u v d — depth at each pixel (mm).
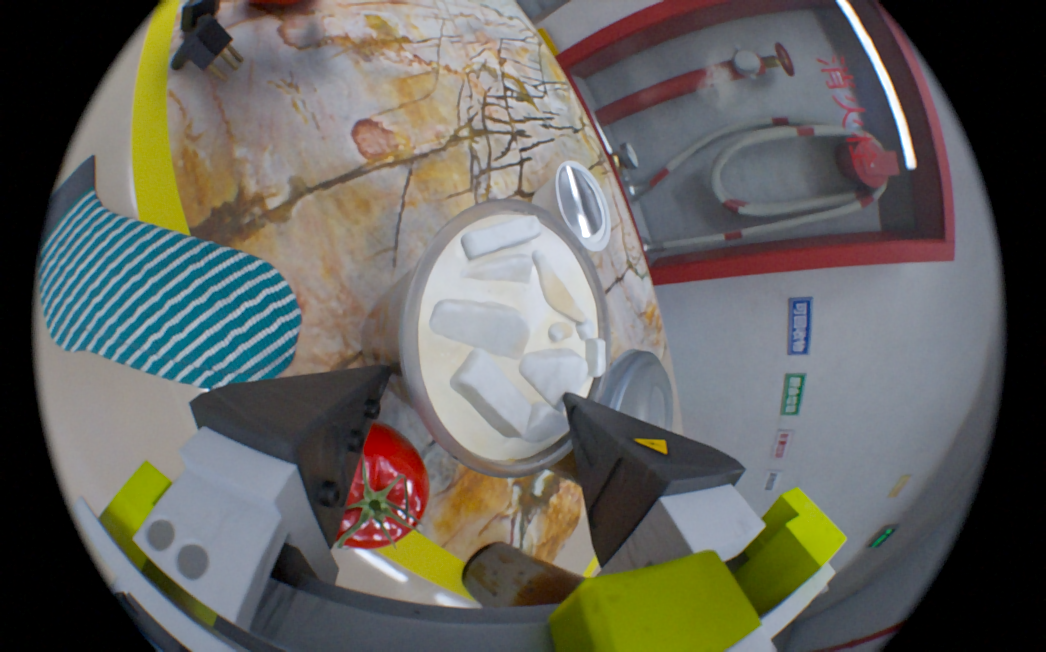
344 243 156
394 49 164
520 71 281
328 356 148
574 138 352
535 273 101
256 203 113
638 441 59
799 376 760
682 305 988
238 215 106
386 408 172
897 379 417
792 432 859
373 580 143
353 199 158
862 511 596
